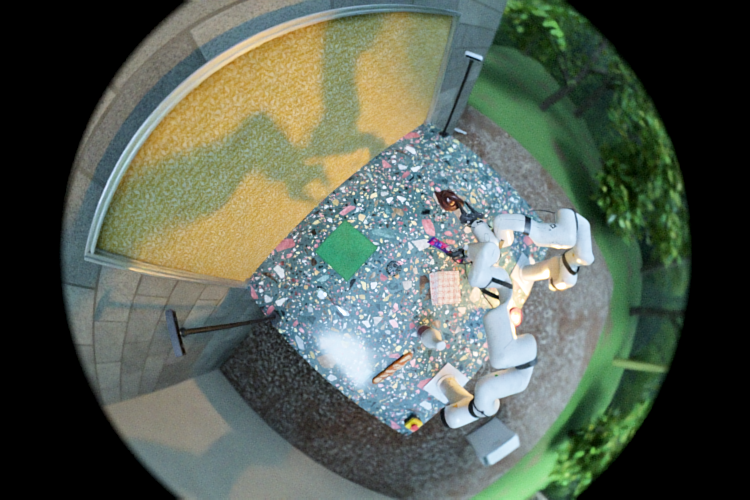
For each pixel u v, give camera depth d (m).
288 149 0.562
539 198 1.992
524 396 1.416
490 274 0.515
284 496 0.537
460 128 2.206
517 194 1.048
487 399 0.340
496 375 0.380
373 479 1.174
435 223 0.986
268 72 0.277
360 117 0.700
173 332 0.257
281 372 1.521
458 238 0.970
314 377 1.525
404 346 0.851
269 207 0.703
